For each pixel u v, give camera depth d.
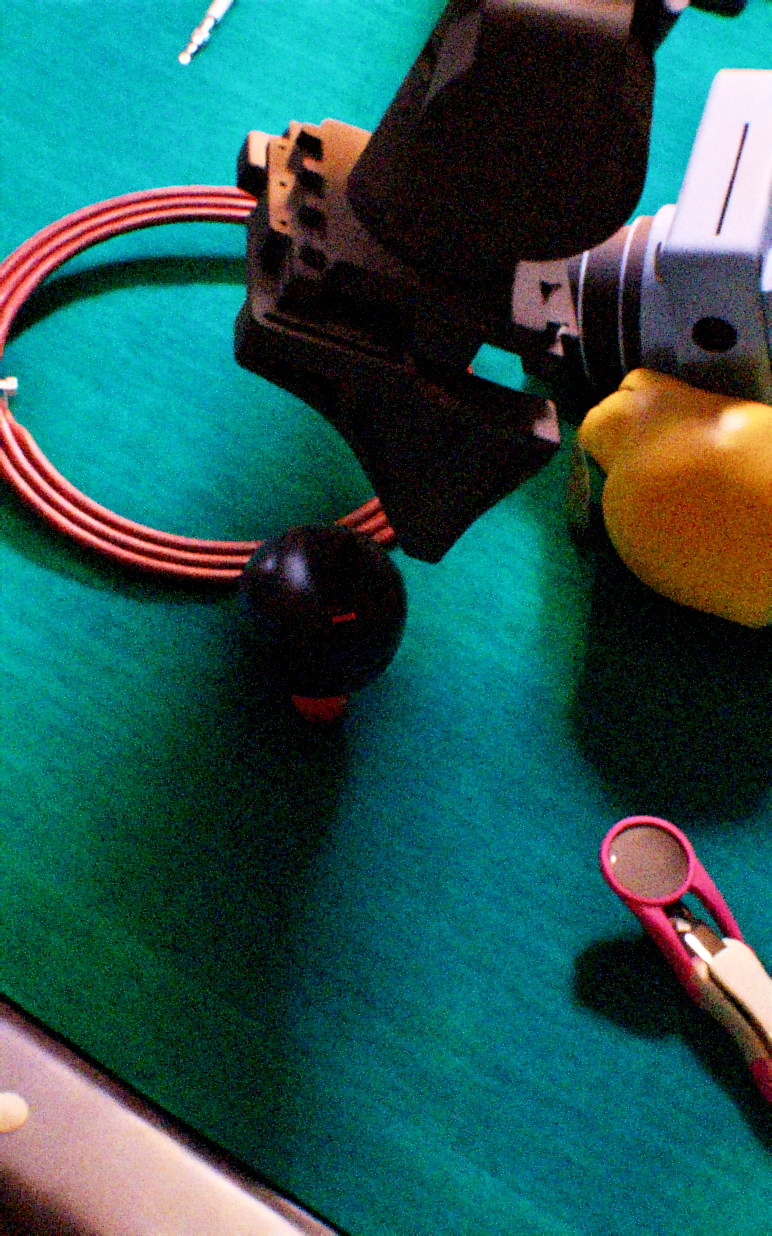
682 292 0.758
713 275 0.747
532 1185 0.642
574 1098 0.663
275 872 0.704
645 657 0.775
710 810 0.736
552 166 0.491
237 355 0.578
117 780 0.720
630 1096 0.665
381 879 0.706
